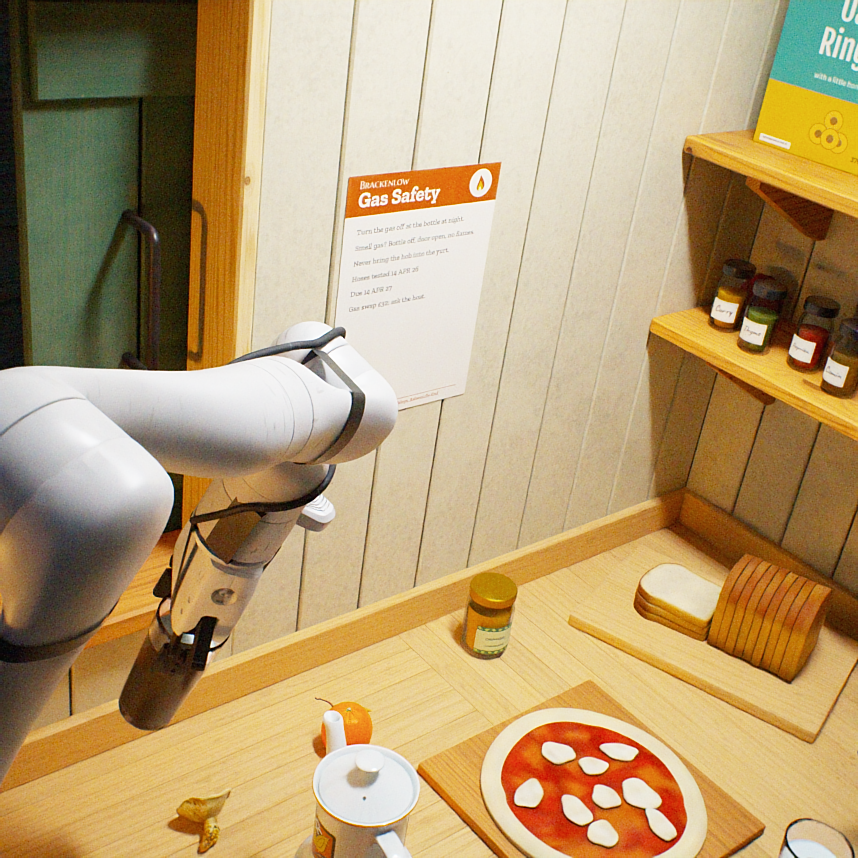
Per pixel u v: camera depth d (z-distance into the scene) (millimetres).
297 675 1474
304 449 756
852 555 1690
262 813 1273
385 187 1220
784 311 1692
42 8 1013
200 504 926
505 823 1275
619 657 1592
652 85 1413
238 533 893
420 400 1406
